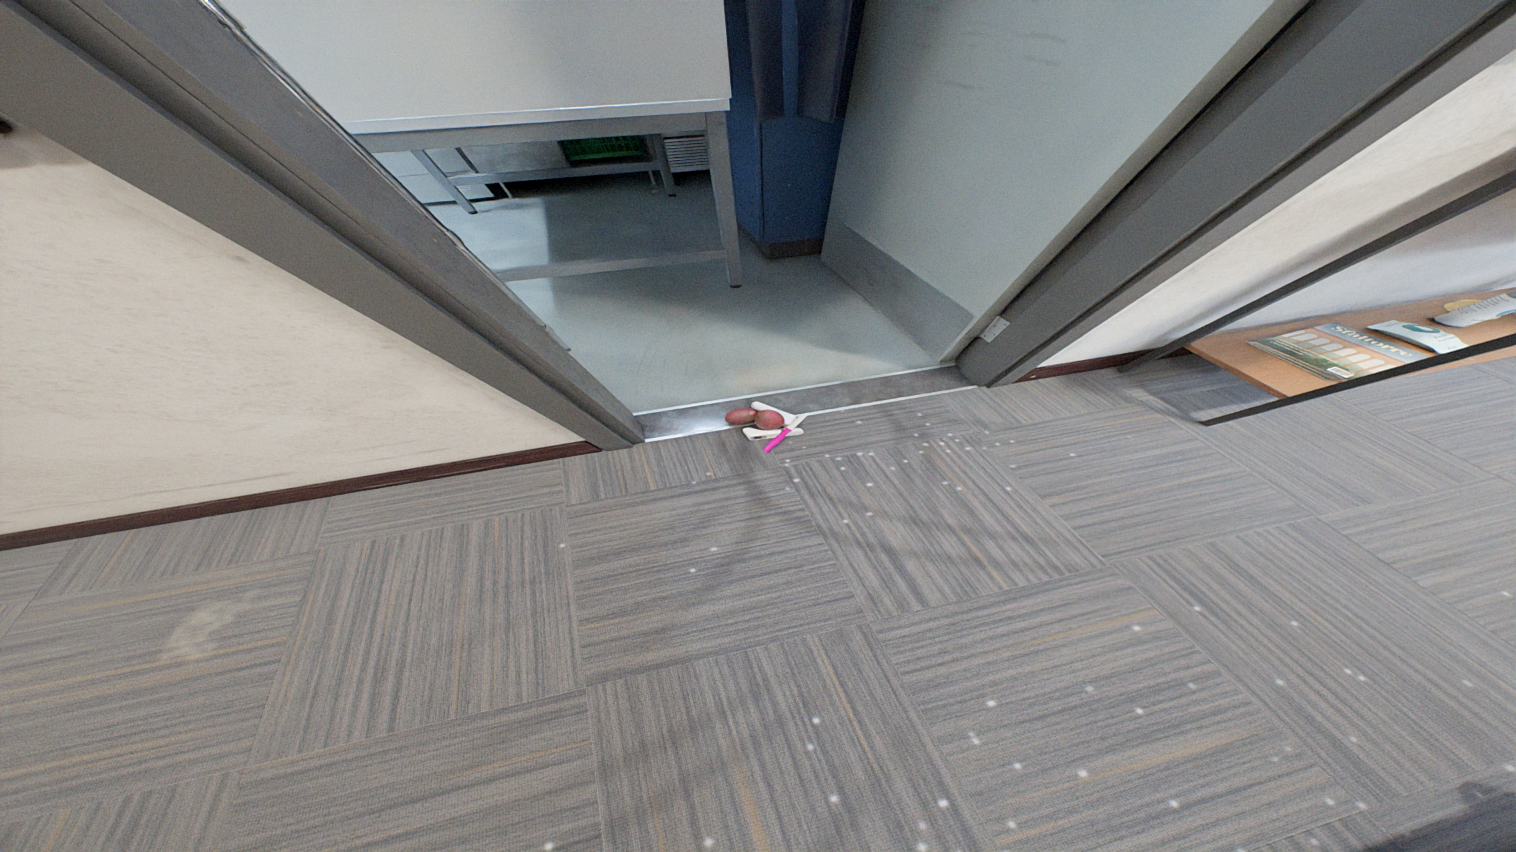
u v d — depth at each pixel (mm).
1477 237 774
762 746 597
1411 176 531
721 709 628
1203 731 599
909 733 604
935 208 907
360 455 736
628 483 913
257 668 677
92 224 276
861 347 1231
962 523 832
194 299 349
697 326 1321
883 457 949
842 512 854
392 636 707
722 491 894
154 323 365
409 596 753
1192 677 645
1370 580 741
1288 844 521
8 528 744
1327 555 773
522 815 552
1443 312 1033
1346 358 901
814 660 670
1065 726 606
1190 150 521
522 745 602
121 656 693
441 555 806
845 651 678
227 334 394
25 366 384
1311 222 596
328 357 457
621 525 843
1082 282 714
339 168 300
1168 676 646
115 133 224
